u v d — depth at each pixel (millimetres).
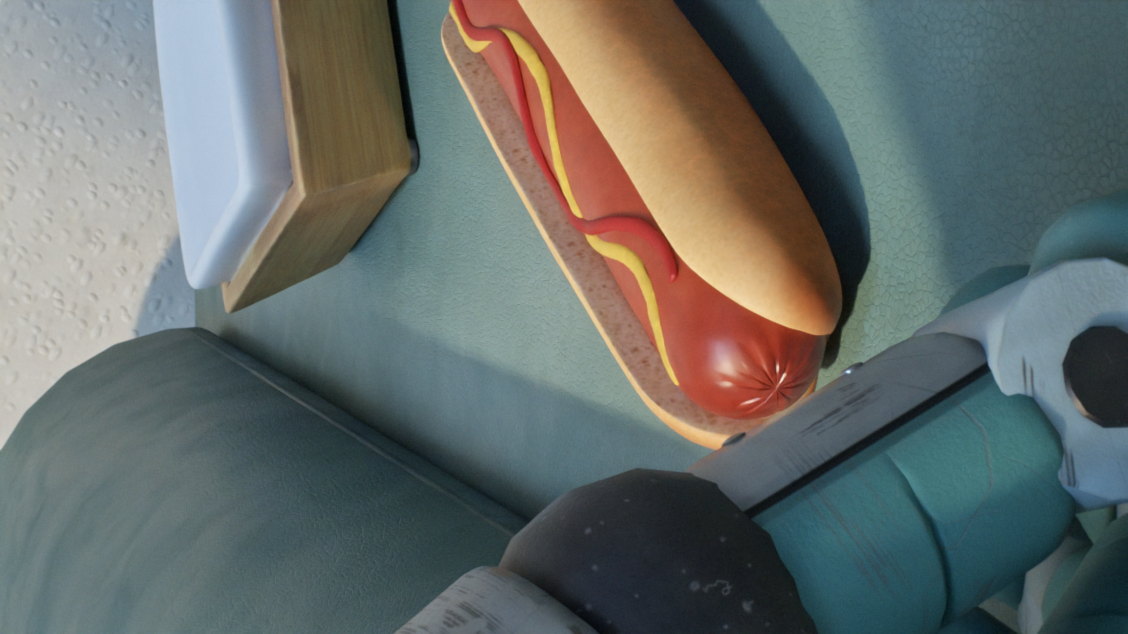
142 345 713
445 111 478
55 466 629
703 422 294
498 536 404
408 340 516
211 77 562
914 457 145
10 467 686
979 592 148
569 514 141
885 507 142
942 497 144
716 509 140
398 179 501
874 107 290
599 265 326
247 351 700
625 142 303
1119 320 153
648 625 133
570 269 326
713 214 285
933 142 276
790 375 283
